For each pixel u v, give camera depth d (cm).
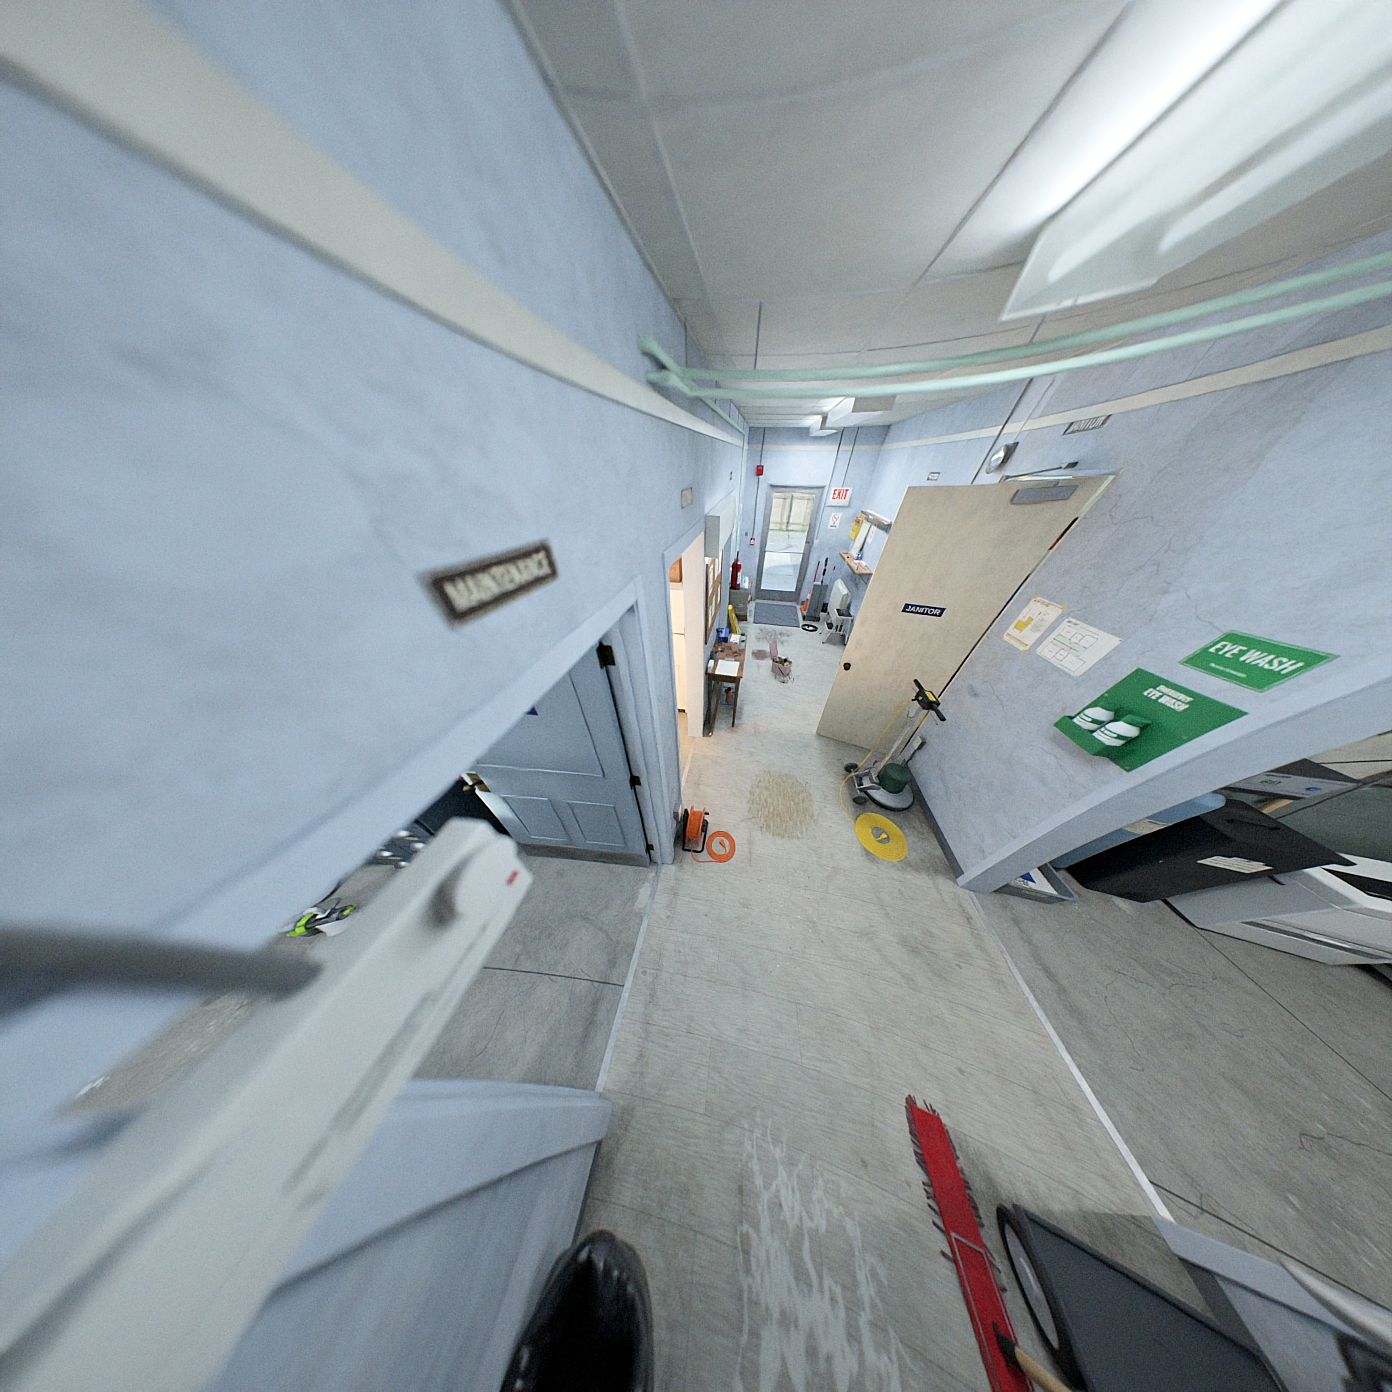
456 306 39.5
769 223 73.6
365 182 34.6
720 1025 167.0
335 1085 34.5
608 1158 144.1
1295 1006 204.2
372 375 33.3
